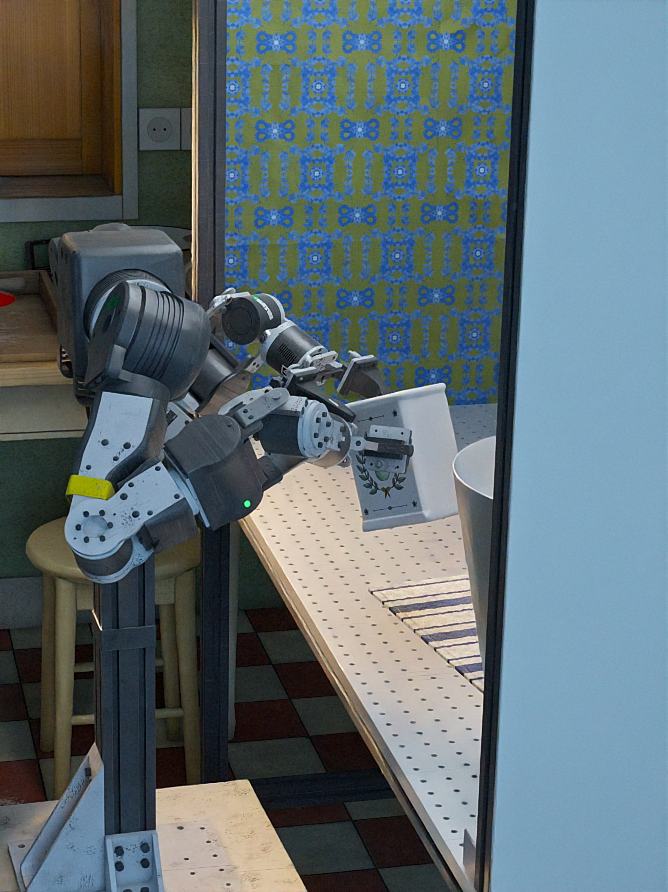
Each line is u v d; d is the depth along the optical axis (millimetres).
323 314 3038
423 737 2028
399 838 3511
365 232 3015
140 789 2366
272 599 4483
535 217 1532
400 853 3461
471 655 2214
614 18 1499
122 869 2364
